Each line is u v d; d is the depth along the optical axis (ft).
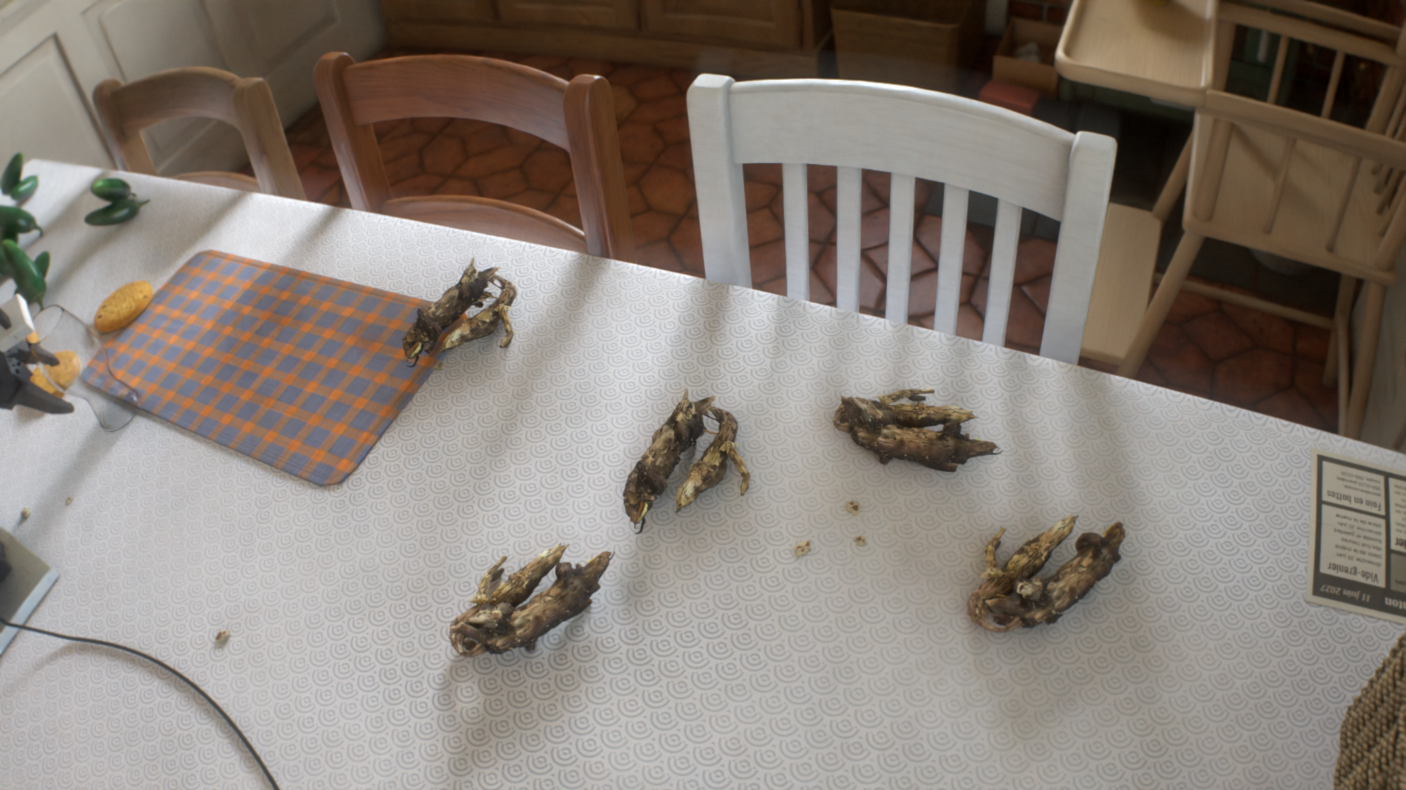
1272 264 6.325
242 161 8.727
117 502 2.620
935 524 2.299
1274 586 2.065
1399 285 4.952
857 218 2.873
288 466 2.624
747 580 2.257
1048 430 2.441
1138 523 2.230
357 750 2.054
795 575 2.252
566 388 2.714
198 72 3.708
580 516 2.424
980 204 7.081
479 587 2.257
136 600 2.377
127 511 2.592
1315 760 1.777
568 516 2.428
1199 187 3.833
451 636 2.166
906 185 2.736
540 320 2.909
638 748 2.011
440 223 3.615
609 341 2.817
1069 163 2.338
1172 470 2.315
